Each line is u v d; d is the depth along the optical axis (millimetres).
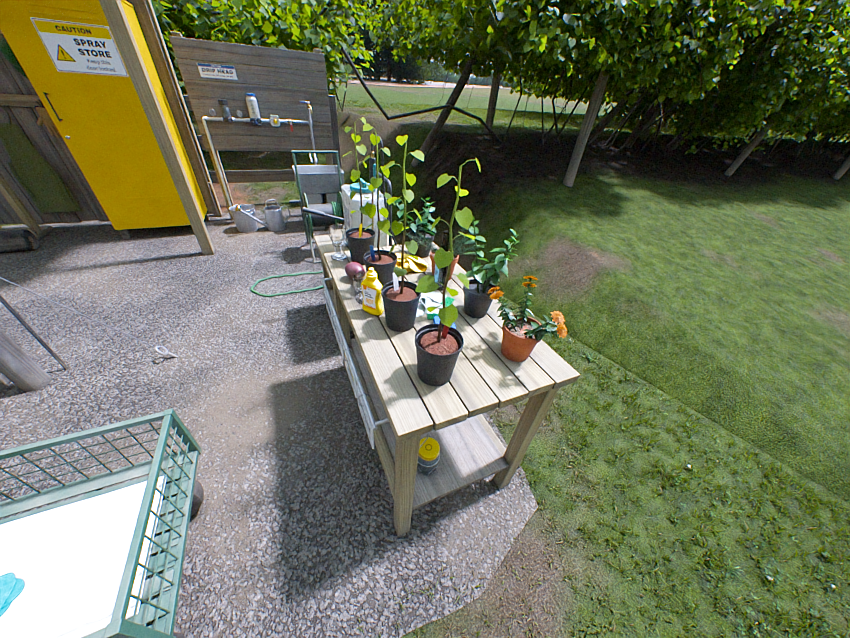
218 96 2894
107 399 1529
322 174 3154
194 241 3038
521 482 1328
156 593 733
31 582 730
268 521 1150
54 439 812
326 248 1868
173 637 687
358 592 1005
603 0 1908
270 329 2038
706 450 1516
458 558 1096
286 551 1080
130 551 634
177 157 2356
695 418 1671
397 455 828
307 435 1441
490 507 1239
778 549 1187
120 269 2526
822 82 3256
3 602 696
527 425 1025
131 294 2255
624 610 1014
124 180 2716
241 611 952
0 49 2301
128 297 2223
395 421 702
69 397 1525
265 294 2367
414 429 689
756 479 1411
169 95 2842
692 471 1423
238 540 1097
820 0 2928
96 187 2672
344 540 1117
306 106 3194
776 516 1286
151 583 746
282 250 3002
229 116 2952
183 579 1004
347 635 925
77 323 1965
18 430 1373
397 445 800
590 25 2259
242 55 2798
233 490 1229
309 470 1311
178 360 1766
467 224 539
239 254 2876
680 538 1176
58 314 2024
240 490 1230
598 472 1390
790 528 1251
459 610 988
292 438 1424
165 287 2357
